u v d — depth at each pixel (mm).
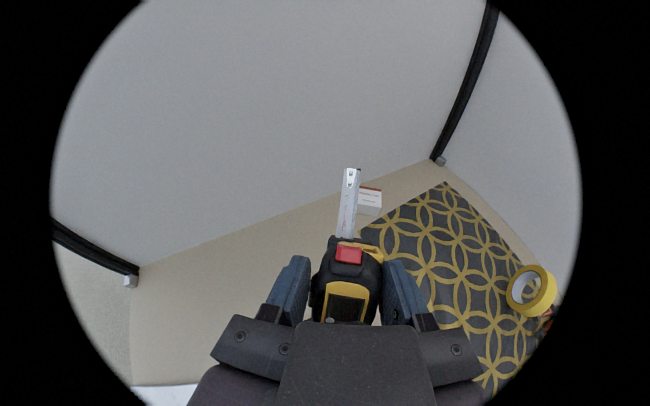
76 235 144
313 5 121
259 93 185
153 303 243
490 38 177
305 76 191
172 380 149
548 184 191
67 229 125
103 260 194
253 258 324
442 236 327
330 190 414
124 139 131
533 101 168
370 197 366
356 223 369
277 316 59
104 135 111
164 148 172
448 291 248
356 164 381
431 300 244
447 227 341
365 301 85
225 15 100
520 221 281
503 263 257
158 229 256
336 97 233
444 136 435
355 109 264
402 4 136
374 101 264
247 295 274
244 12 105
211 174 239
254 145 239
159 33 82
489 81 245
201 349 200
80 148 96
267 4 107
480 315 203
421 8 142
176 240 301
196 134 184
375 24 156
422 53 211
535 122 183
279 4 111
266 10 112
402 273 81
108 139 117
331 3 123
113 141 123
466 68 265
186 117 162
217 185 259
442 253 301
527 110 190
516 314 177
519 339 142
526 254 254
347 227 146
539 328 125
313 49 165
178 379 154
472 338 180
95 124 96
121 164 147
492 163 328
